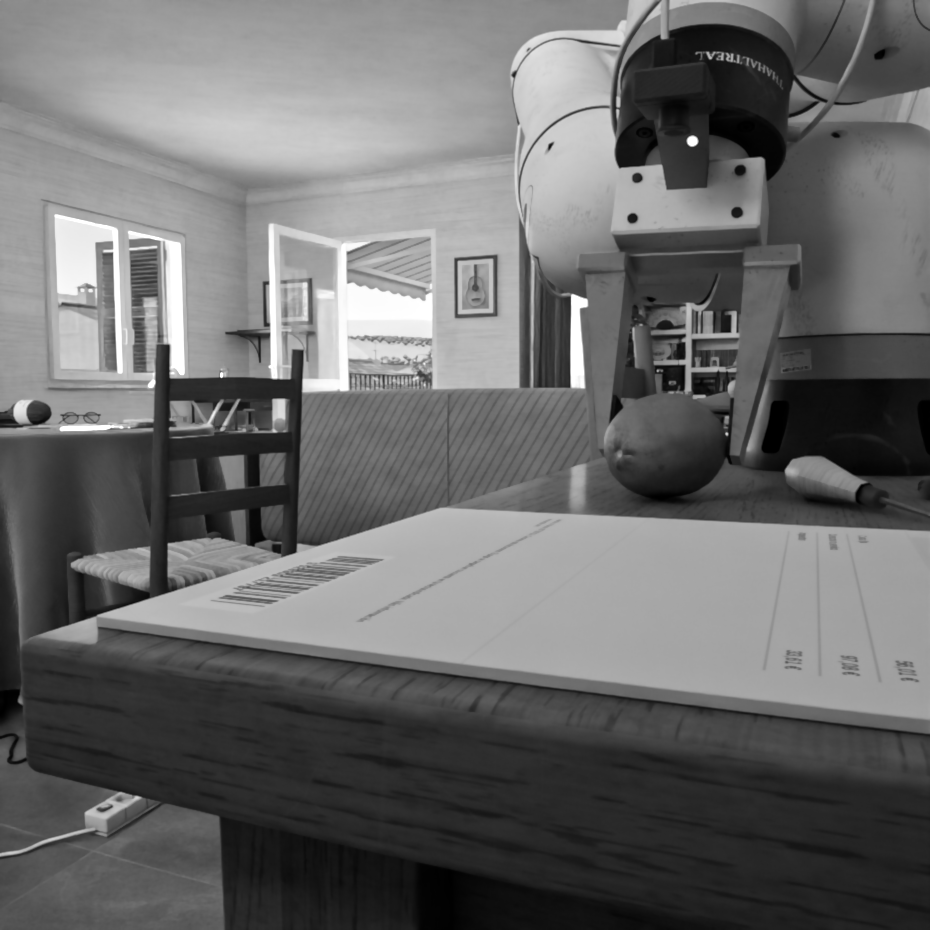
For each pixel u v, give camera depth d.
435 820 0.158
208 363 7.084
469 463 3.592
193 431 2.375
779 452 0.598
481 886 0.216
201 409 7.018
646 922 0.200
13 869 1.435
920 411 0.581
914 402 0.568
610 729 0.145
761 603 0.215
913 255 0.559
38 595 2.026
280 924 0.218
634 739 0.143
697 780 0.139
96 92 4.936
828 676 0.159
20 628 2.046
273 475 3.981
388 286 8.663
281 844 0.216
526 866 0.152
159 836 1.550
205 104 5.182
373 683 0.167
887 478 0.546
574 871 0.148
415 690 0.163
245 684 0.173
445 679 0.169
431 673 0.173
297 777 0.170
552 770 0.148
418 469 3.686
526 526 0.343
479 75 4.758
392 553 0.287
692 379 8.893
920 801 0.126
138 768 0.186
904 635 0.185
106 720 0.189
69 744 0.194
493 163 6.502
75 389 5.801
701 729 0.143
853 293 0.566
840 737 0.138
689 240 0.473
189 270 6.836
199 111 5.310
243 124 5.583
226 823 0.223
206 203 7.003
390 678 0.170
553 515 0.373
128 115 5.360
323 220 7.193
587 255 0.492
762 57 0.465
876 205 0.556
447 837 0.157
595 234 0.567
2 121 5.175
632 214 0.475
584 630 0.193
